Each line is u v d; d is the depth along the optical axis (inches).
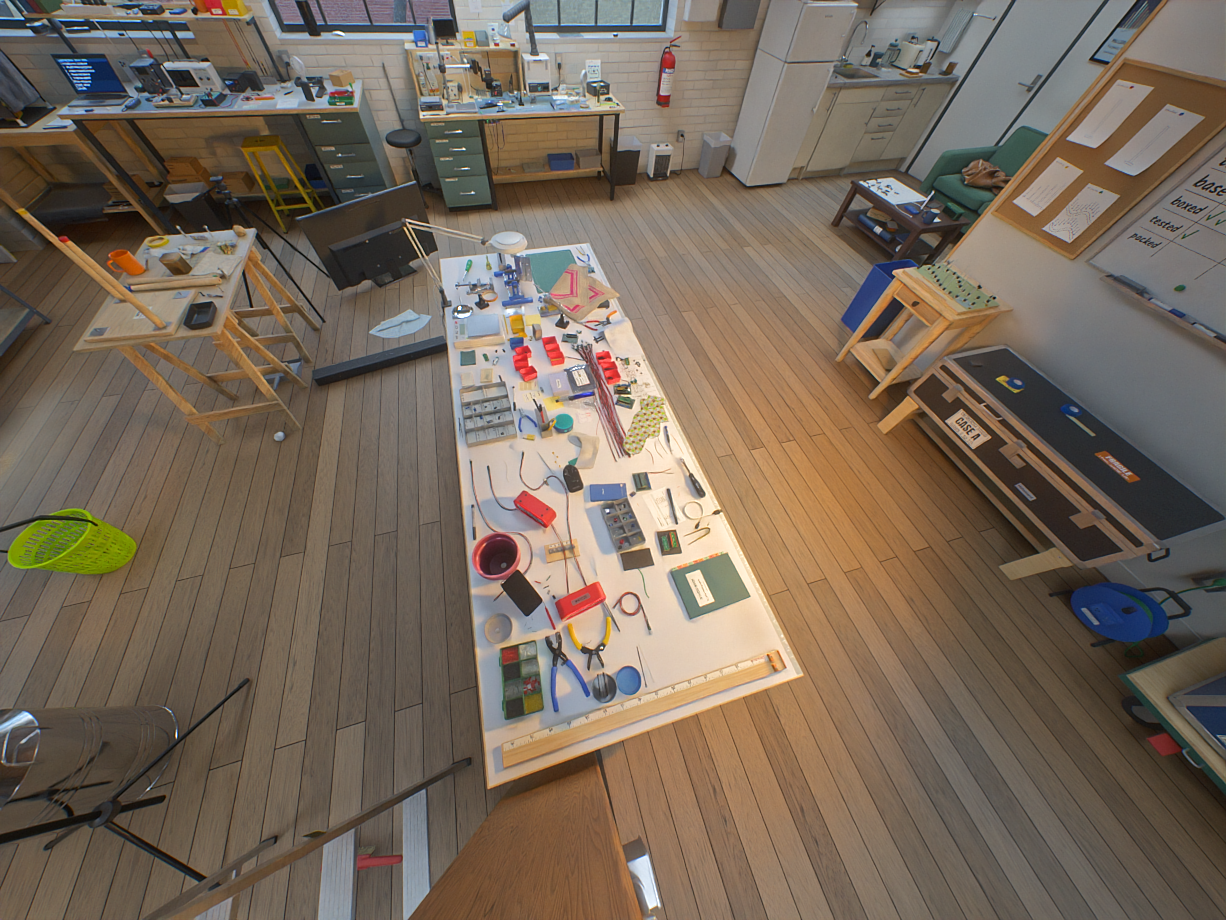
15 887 51.81
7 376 100.26
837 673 69.21
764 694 66.94
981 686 69.02
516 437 59.64
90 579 73.42
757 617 46.14
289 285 126.40
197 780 58.12
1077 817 59.71
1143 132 65.92
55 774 46.58
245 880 30.68
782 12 142.51
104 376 101.54
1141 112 65.77
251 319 116.35
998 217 85.71
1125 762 63.80
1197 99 60.79
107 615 70.10
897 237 147.86
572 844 20.49
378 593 73.82
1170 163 64.08
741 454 95.37
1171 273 66.03
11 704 62.51
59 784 46.99
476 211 159.15
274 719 62.48
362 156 132.53
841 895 53.98
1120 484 66.15
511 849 22.95
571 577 47.93
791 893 53.88
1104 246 72.23
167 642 68.03
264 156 146.91
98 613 70.23
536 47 138.87
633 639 44.26
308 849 35.43
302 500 84.01
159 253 83.74
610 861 17.02
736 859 55.50
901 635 73.23
